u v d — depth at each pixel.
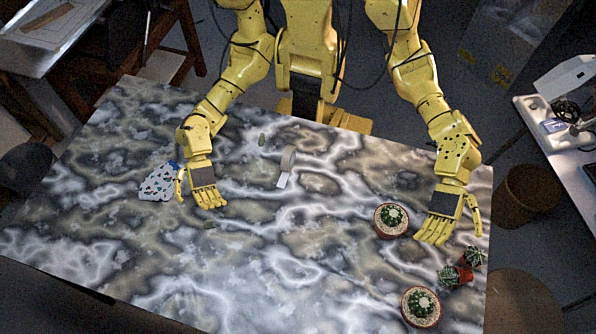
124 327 1.768
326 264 1.107
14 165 1.985
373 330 1.012
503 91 2.498
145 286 1.073
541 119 1.441
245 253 1.125
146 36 1.815
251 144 1.333
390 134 2.362
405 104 2.491
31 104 2.061
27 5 1.680
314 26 1.077
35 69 1.466
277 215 1.190
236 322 1.023
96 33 1.907
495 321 1.343
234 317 1.029
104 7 1.668
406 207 1.204
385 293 1.063
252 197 1.223
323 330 1.012
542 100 1.492
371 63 2.693
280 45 1.206
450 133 1.006
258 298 1.056
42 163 2.102
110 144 1.333
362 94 2.537
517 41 2.240
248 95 2.532
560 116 1.442
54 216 1.187
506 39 2.294
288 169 1.228
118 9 1.692
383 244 1.139
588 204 1.289
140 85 1.482
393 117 2.433
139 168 1.281
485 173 1.270
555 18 2.211
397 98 2.519
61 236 1.152
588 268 1.913
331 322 1.023
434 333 1.007
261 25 1.184
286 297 1.058
